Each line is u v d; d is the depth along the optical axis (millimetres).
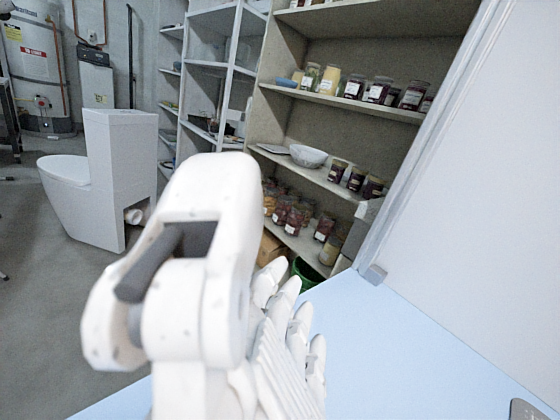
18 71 2382
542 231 275
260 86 1210
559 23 249
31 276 1074
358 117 1107
